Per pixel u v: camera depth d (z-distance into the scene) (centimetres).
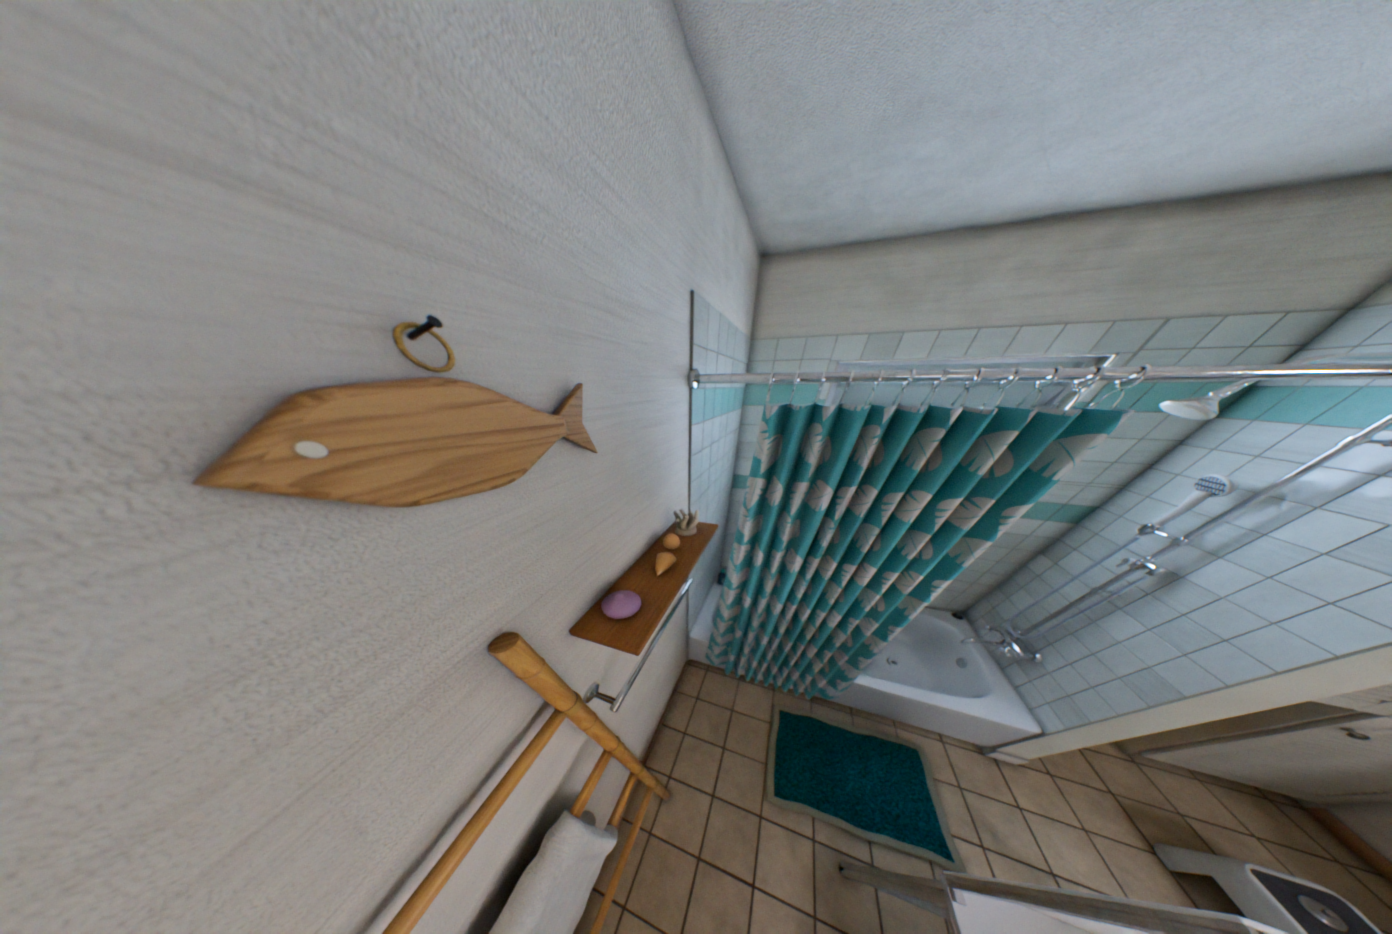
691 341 60.6
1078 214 73.5
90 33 9.6
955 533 63.7
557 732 50.5
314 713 19.4
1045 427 47.6
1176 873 99.8
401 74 15.9
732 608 117.4
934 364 104.3
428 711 27.0
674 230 44.7
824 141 51.3
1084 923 49.9
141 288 11.3
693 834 108.8
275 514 15.7
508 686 36.1
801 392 119.4
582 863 52.6
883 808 114.7
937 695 123.3
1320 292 69.9
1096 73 40.3
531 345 27.2
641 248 38.5
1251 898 86.2
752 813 114.2
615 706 55.6
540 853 46.3
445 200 18.9
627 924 90.6
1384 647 56.6
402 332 17.8
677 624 122.5
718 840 107.3
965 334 93.3
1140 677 88.2
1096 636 101.7
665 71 34.4
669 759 130.7
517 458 26.7
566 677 48.6
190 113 11.3
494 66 19.5
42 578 10.9
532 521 32.9
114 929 14.3
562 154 25.4
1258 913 84.5
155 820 14.6
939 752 132.9
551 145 24.3
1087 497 111.3
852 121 47.5
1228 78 41.0
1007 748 123.7
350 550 19.0
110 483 11.6
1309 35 36.0
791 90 42.5
